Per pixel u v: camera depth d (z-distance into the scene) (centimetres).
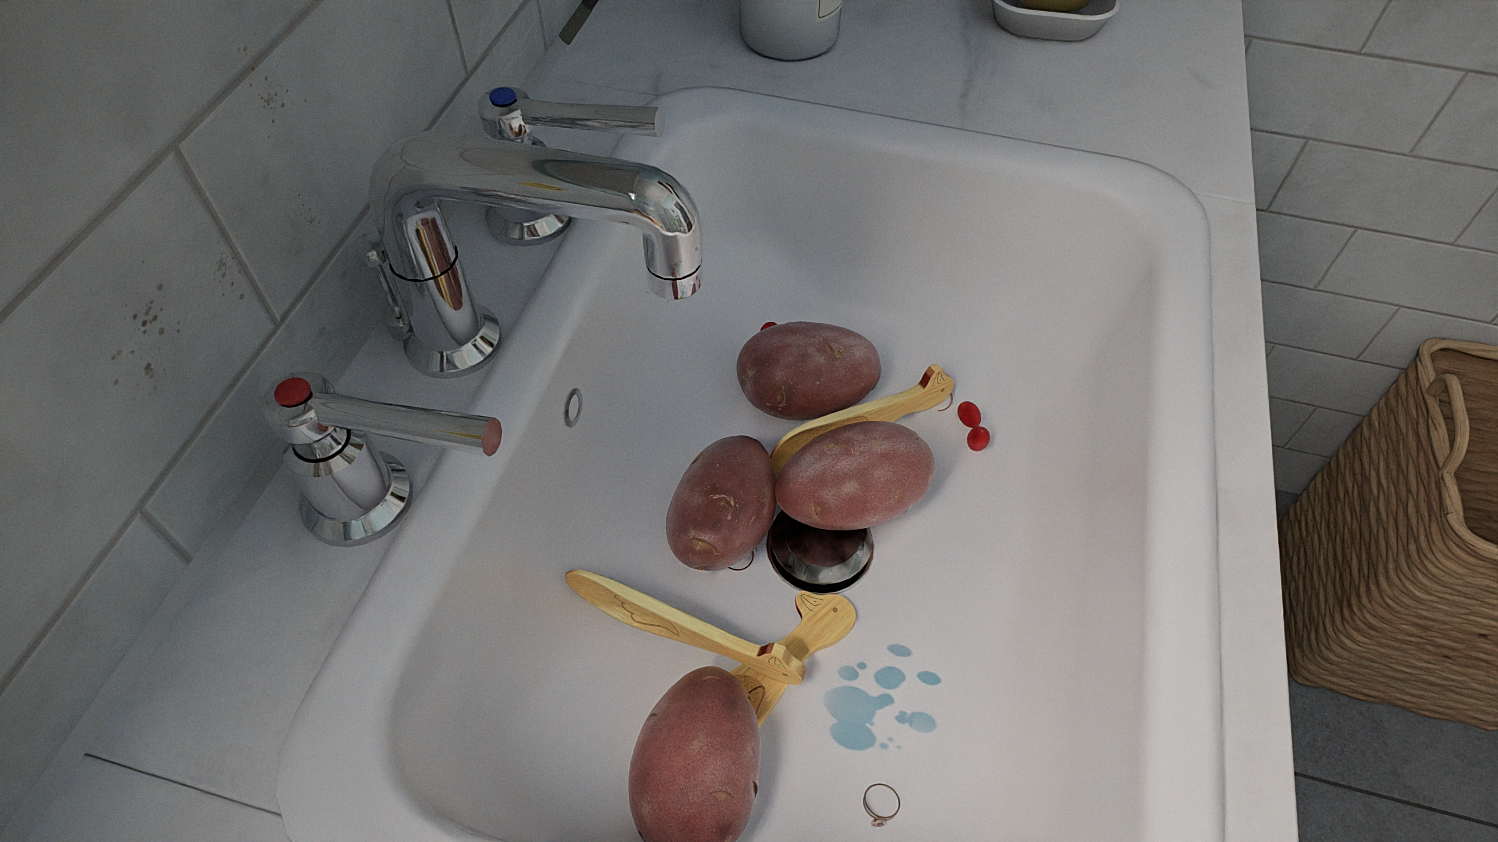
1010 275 63.0
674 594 53.8
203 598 40.5
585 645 51.3
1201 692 38.0
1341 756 121.8
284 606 40.4
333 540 41.7
